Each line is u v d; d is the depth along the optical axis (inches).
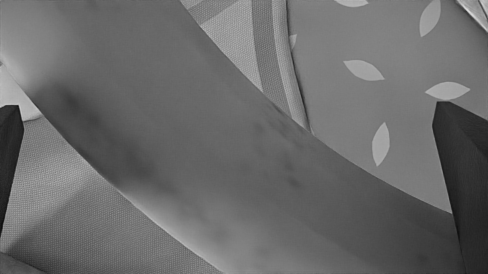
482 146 4.37
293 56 17.97
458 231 4.74
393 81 17.76
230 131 4.48
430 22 17.80
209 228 4.56
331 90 17.85
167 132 4.40
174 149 4.42
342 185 4.66
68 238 18.02
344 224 4.62
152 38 4.36
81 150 4.51
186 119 4.41
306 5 18.04
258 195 4.51
